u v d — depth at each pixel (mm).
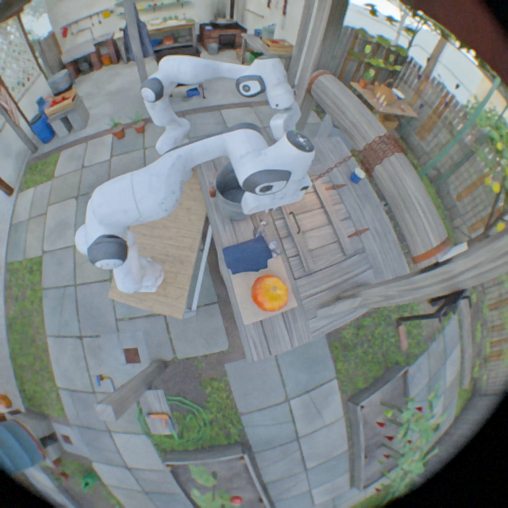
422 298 406
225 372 1362
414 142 2510
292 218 1098
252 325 867
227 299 1649
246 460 799
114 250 399
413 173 444
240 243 1026
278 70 519
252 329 858
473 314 1138
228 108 2766
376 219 1123
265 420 1130
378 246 1039
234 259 985
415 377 1089
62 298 1551
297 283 956
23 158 2377
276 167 395
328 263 1001
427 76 1679
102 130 2581
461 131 796
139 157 2321
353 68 2375
